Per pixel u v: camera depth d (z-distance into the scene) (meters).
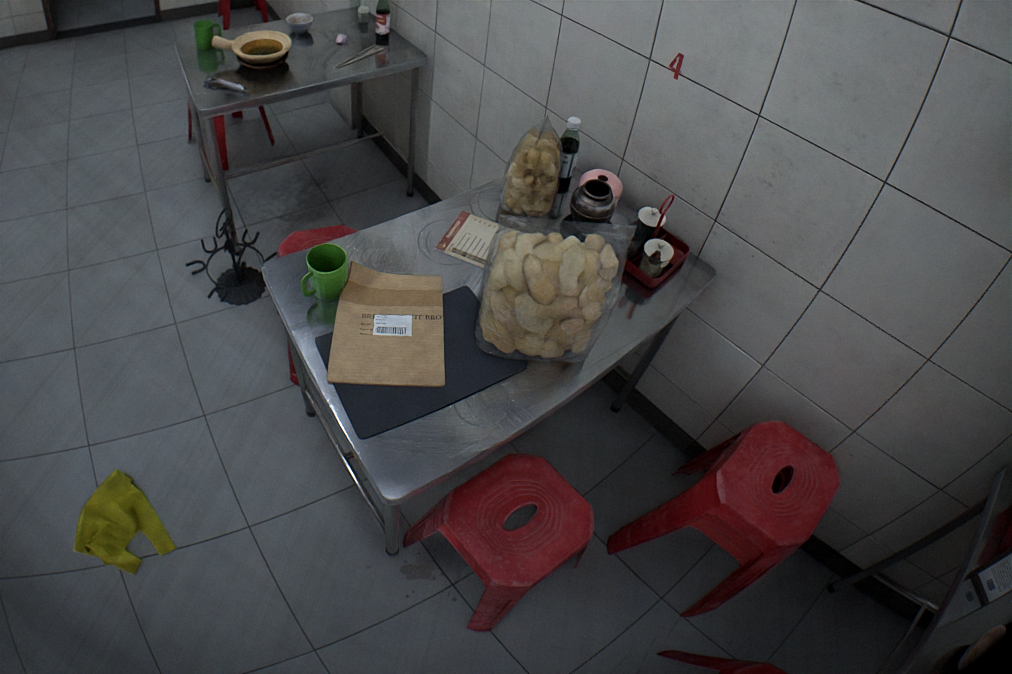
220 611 0.650
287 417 1.261
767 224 0.938
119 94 2.880
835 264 0.795
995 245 0.510
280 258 1.059
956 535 0.359
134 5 4.191
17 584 0.505
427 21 2.040
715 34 1.023
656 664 0.512
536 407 0.748
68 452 0.961
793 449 0.706
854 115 0.767
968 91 0.576
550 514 0.731
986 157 0.543
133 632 0.517
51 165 2.180
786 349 0.879
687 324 1.132
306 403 1.239
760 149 0.950
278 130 2.733
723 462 0.729
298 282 1.001
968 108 0.576
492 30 1.698
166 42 3.591
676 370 1.163
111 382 1.238
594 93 1.355
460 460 0.651
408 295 0.988
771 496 0.617
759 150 0.952
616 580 0.777
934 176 0.627
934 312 0.595
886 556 0.494
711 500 0.666
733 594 0.566
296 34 2.163
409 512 1.005
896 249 0.682
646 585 0.746
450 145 2.039
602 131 1.345
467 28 1.817
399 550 0.894
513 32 1.609
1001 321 0.469
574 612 0.703
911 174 0.667
